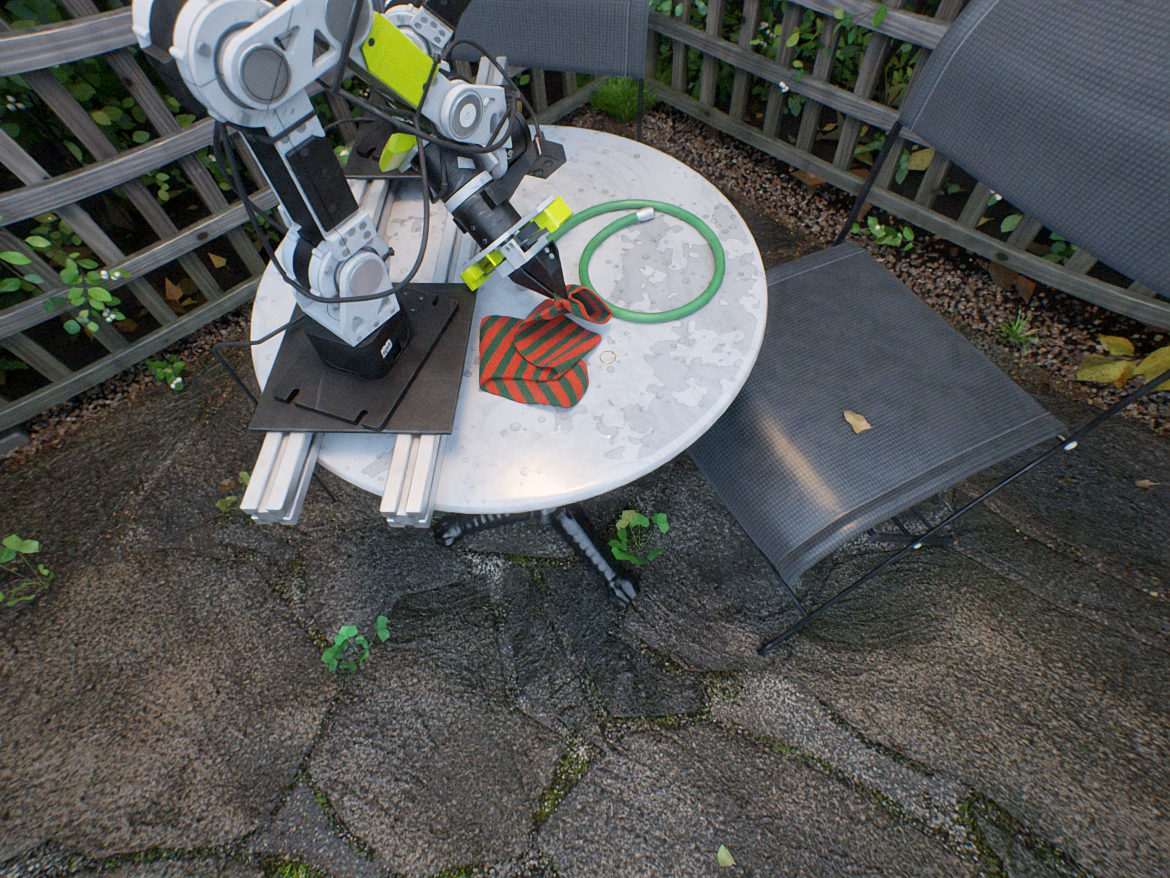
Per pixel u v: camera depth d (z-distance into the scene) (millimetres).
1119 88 834
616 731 1243
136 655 1372
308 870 1163
